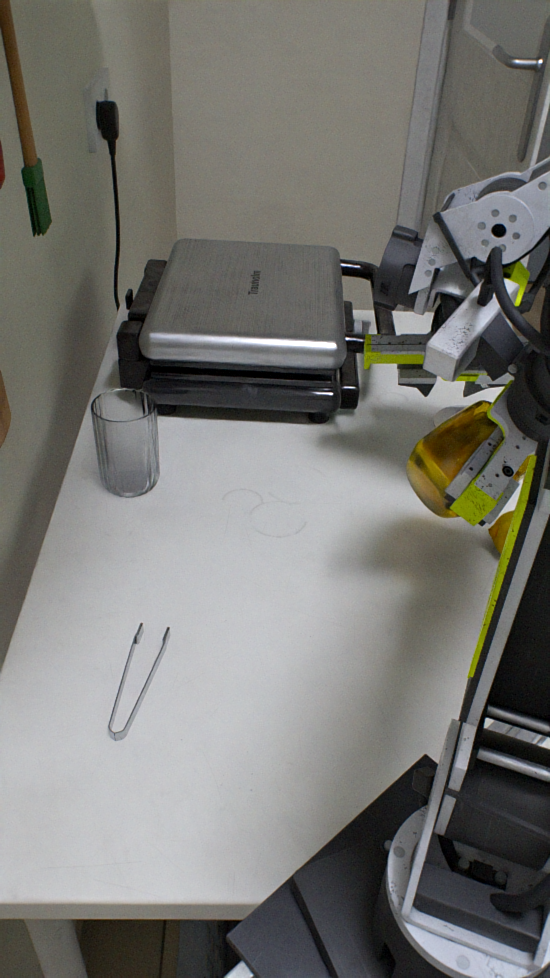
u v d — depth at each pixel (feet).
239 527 2.654
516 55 5.178
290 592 2.425
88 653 2.206
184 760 1.955
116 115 3.612
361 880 1.568
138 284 5.281
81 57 3.417
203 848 1.781
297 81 7.012
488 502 1.718
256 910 1.562
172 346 2.925
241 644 2.254
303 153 7.390
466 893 1.266
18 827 1.802
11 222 2.484
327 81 7.015
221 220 7.768
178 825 1.822
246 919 1.548
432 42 6.792
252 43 6.823
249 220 7.772
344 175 7.519
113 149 3.711
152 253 5.977
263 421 3.171
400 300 2.294
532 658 1.164
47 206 2.354
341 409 3.266
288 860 1.768
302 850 1.787
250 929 1.534
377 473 2.926
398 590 2.451
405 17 6.719
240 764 1.952
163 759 1.954
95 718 2.040
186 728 2.027
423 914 1.289
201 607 2.361
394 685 2.162
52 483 3.081
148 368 3.129
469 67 6.155
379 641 2.284
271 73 6.969
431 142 7.480
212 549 2.563
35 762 1.933
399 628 2.327
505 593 0.963
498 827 1.211
